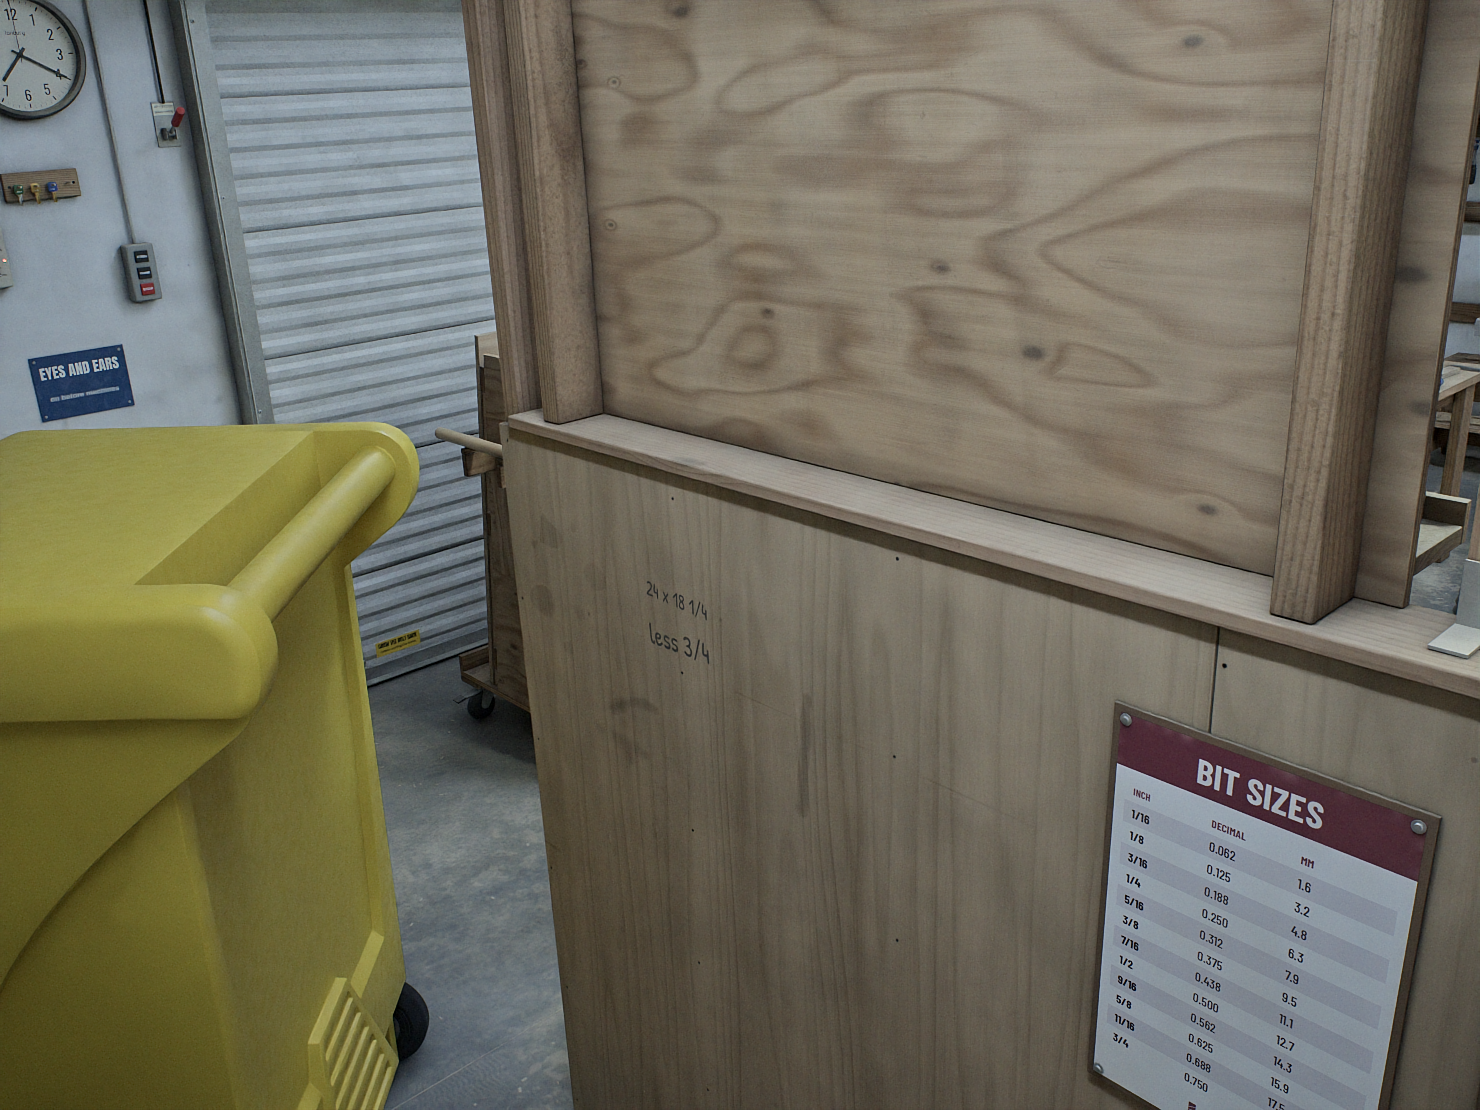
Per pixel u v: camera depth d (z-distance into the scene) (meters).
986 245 1.334
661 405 1.799
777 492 1.525
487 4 1.753
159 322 3.617
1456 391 4.415
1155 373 1.232
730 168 1.577
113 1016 1.616
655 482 1.709
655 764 1.888
